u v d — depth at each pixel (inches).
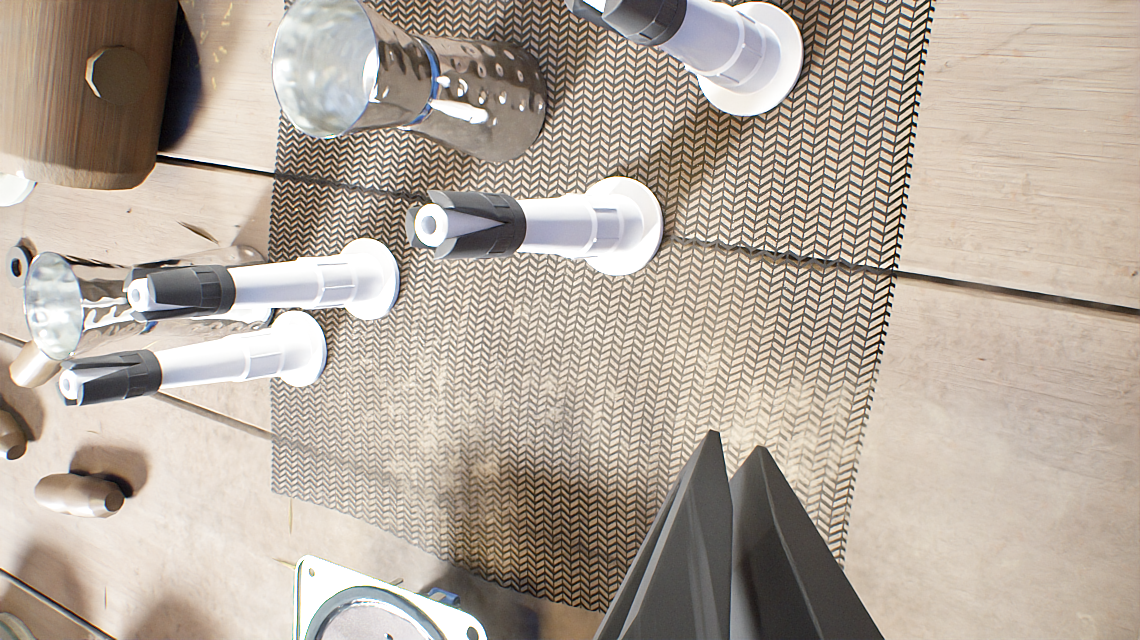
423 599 12.68
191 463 17.69
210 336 15.43
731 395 11.54
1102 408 9.37
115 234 18.18
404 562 14.94
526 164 12.76
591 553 12.92
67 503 18.56
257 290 12.24
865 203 10.36
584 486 12.85
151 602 18.95
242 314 15.37
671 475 12.09
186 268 11.43
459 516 14.20
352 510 15.41
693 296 11.66
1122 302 9.20
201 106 16.36
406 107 10.37
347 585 13.55
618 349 12.35
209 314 11.74
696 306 11.66
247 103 15.71
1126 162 9.01
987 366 9.91
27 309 13.68
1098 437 9.41
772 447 11.33
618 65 11.83
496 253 9.10
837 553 11.04
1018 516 9.91
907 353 10.34
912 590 10.61
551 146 12.51
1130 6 8.85
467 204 8.50
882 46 10.08
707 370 11.63
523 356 13.16
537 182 12.74
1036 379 9.67
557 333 12.85
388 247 14.32
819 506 11.05
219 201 16.39
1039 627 9.92
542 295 12.87
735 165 11.17
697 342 11.71
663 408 12.08
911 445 10.43
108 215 18.24
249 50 15.54
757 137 10.95
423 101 10.63
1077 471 9.55
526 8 12.47
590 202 10.73
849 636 3.57
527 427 13.30
